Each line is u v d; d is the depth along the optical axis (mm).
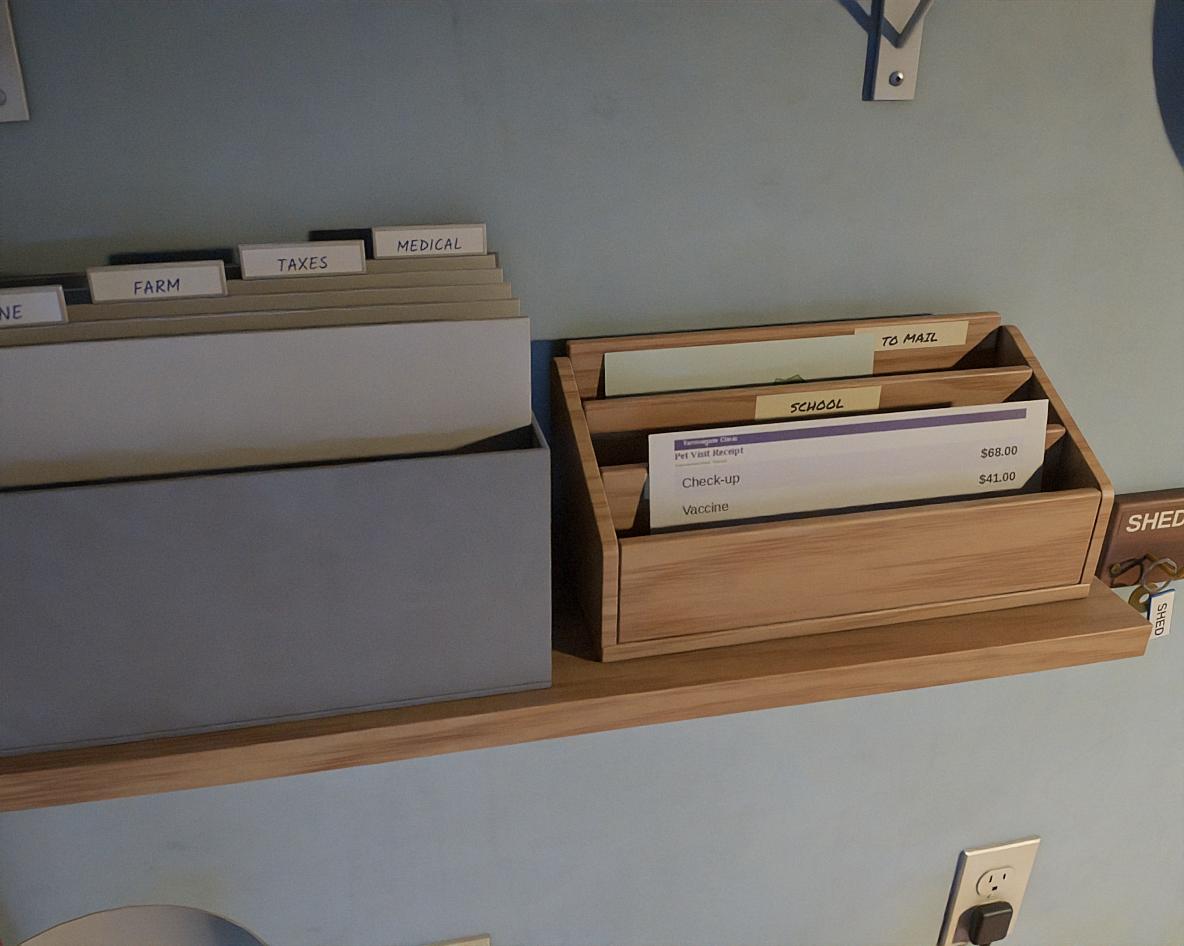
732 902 813
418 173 519
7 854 647
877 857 827
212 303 450
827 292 597
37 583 404
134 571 411
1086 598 555
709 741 732
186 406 415
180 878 685
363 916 735
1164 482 717
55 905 673
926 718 769
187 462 426
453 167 521
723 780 752
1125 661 789
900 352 586
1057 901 909
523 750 700
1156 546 720
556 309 566
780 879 813
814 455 515
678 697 485
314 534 420
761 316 594
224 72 479
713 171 551
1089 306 639
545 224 544
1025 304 629
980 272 612
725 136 544
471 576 445
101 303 440
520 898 761
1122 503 698
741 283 583
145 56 469
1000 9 544
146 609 419
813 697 503
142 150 487
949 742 786
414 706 469
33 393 400
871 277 598
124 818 654
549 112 519
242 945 579
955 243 600
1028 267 618
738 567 491
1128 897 932
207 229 509
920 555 514
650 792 742
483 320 426
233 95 485
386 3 481
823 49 534
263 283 476
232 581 422
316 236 522
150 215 500
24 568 400
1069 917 925
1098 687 795
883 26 530
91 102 472
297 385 421
